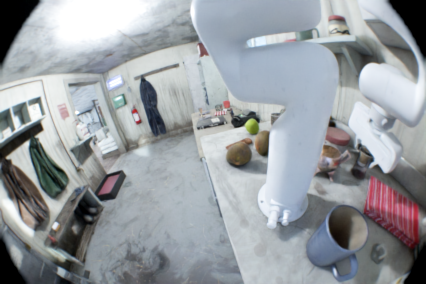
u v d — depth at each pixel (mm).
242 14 80
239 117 1110
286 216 205
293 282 118
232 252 863
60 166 980
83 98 3221
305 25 68
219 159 471
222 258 830
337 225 144
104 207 1432
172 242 1001
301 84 111
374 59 136
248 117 1144
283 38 525
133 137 3172
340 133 312
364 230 82
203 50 1778
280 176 195
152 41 1706
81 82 1466
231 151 390
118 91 2505
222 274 712
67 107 1169
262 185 328
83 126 1418
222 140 600
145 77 2543
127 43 1380
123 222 1215
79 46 696
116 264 745
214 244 951
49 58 411
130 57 2055
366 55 160
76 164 1316
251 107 1303
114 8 493
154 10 822
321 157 269
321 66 88
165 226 1163
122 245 947
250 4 66
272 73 127
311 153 149
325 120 123
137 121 2851
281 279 131
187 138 3051
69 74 1093
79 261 580
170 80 2731
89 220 1086
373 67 73
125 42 1315
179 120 3263
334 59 82
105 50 1216
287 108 155
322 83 95
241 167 410
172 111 3110
